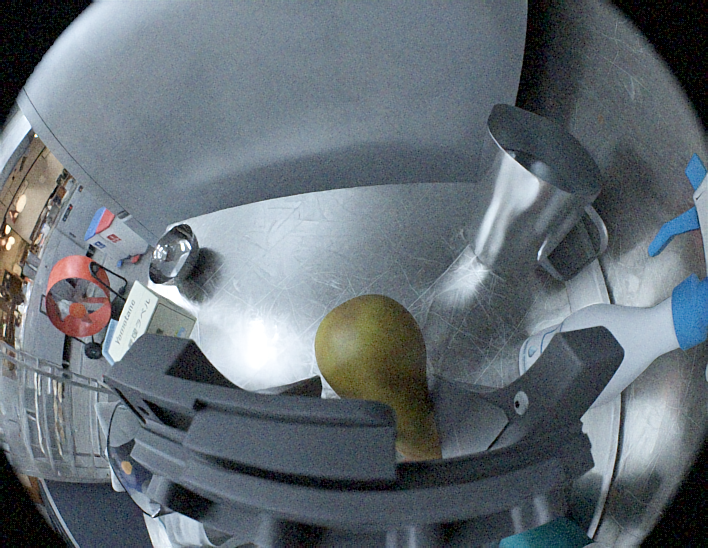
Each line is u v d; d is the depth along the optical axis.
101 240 1.331
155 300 0.228
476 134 0.279
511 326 0.231
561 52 0.115
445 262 0.271
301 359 0.256
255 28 0.147
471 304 0.248
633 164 0.096
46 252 1.152
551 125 0.158
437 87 0.223
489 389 0.081
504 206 0.178
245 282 0.303
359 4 0.131
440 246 0.279
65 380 0.611
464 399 0.087
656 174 0.069
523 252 0.203
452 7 0.119
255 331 0.276
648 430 0.069
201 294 0.310
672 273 0.071
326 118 0.276
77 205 1.560
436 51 0.177
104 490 0.558
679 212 0.052
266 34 0.157
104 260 1.839
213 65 0.179
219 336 0.281
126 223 0.437
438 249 0.278
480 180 0.198
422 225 0.293
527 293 0.240
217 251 0.333
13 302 1.652
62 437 0.489
